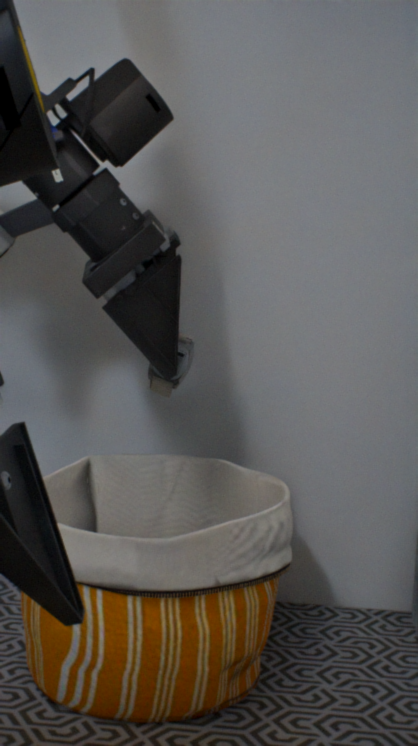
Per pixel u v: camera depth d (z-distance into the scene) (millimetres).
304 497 1131
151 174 1094
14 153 321
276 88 1065
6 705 914
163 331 904
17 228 905
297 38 1055
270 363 1112
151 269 892
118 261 880
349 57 1053
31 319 1133
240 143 1078
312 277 1092
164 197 1096
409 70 1048
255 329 1108
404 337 1091
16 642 1034
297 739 876
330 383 1108
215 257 1100
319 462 1123
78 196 885
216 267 1102
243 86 1069
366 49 1050
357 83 1056
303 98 1064
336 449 1119
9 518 354
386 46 1047
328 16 1049
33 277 1125
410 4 1038
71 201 886
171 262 890
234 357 1115
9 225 904
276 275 1096
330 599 1146
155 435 1138
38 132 317
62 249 1117
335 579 1142
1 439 370
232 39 1063
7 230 904
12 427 382
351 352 1100
